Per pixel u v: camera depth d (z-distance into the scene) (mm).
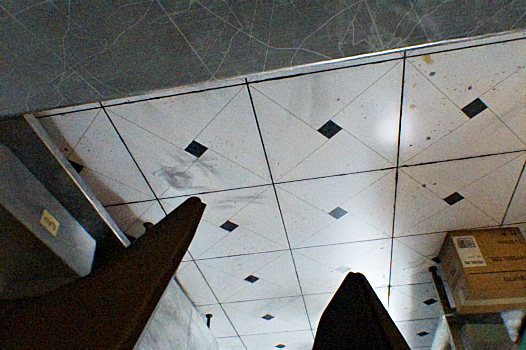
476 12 114
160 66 124
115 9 111
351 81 1199
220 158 1417
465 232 1749
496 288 1568
